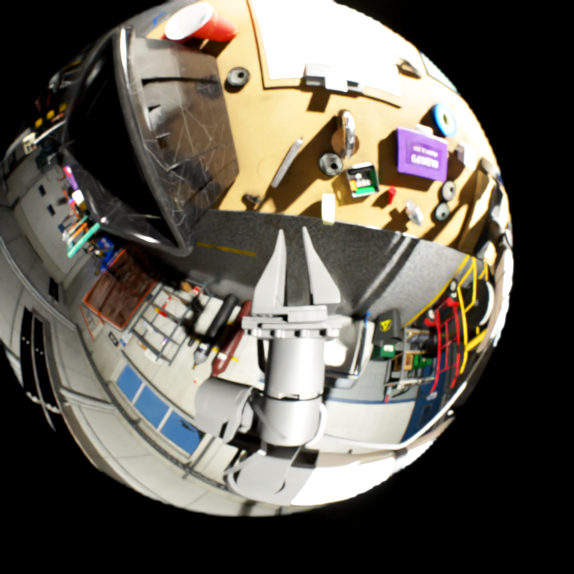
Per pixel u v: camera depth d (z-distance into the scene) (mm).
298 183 289
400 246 911
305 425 75
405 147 129
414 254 868
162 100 107
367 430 828
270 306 123
